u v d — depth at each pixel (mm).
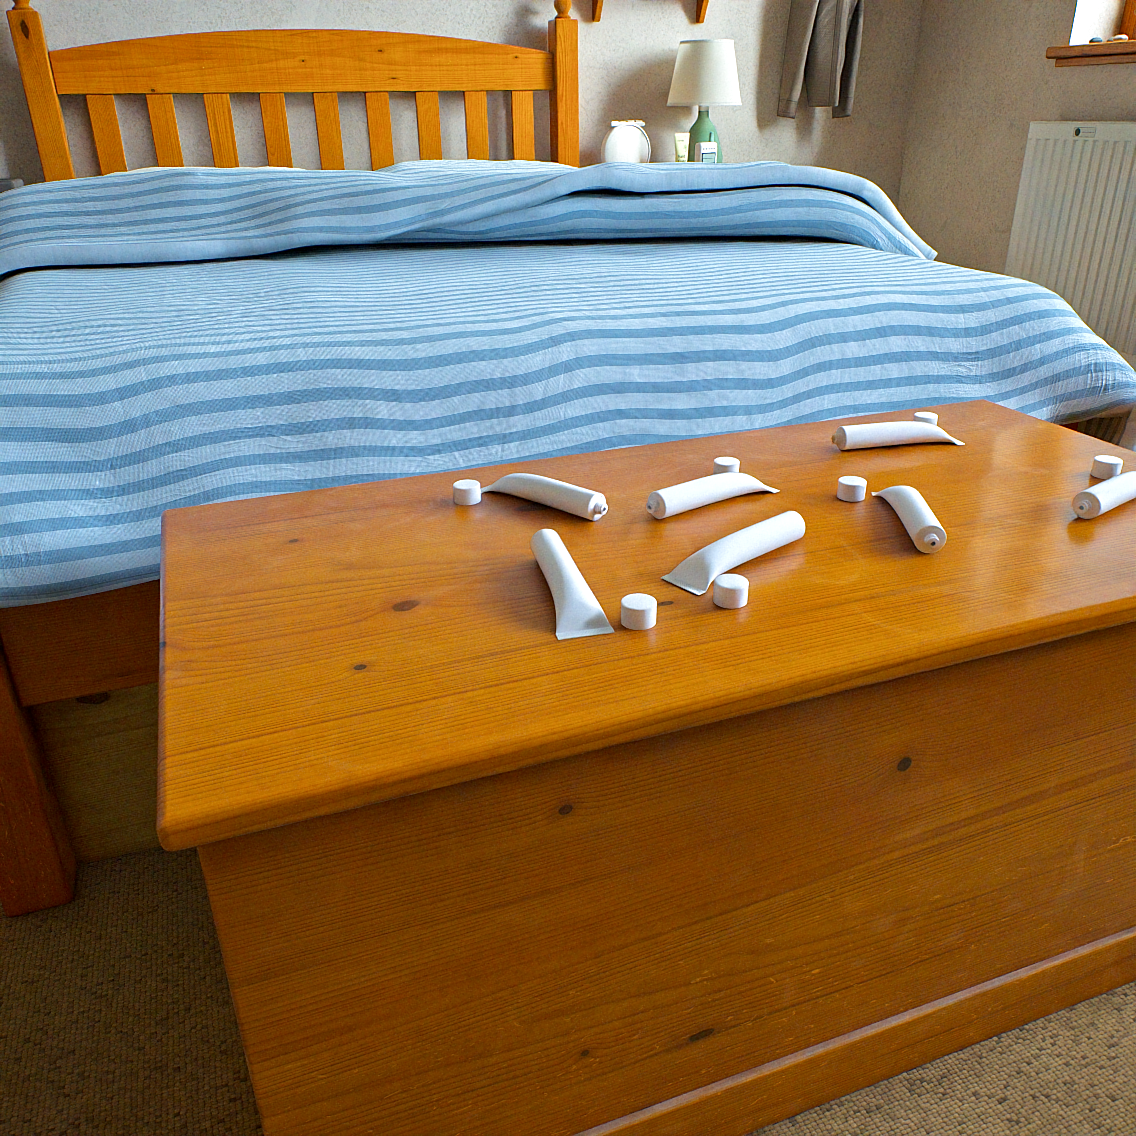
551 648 647
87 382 932
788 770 684
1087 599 700
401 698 595
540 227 1634
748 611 691
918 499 814
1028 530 814
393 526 841
